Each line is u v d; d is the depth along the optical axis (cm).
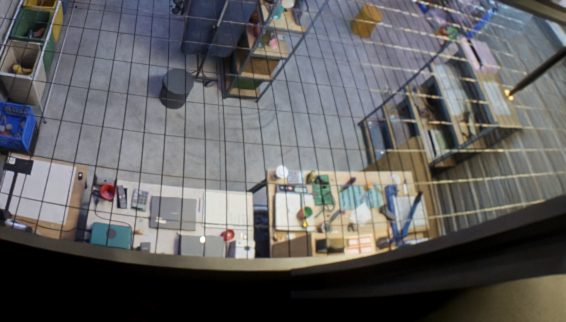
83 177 250.2
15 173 186.7
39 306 235.7
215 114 346.6
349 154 308.3
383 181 204.1
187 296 238.9
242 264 57.9
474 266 21.9
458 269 24.1
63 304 237.3
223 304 232.0
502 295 55.5
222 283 243.5
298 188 205.4
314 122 335.2
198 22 296.9
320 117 338.5
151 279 249.7
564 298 35.2
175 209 218.5
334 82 366.6
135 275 252.4
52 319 229.1
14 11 341.1
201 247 196.0
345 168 299.0
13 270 254.1
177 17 432.0
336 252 139.7
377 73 372.5
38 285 246.9
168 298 238.9
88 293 243.3
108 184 223.5
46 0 376.2
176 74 337.9
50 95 363.2
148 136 333.3
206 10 284.4
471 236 19.8
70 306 236.3
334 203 199.3
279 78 372.5
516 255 17.0
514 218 15.4
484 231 18.4
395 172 207.1
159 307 234.4
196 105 353.8
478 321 60.3
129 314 231.7
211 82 357.5
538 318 40.1
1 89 326.2
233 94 347.8
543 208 12.9
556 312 35.8
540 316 39.8
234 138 328.9
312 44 403.8
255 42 278.3
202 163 314.0
